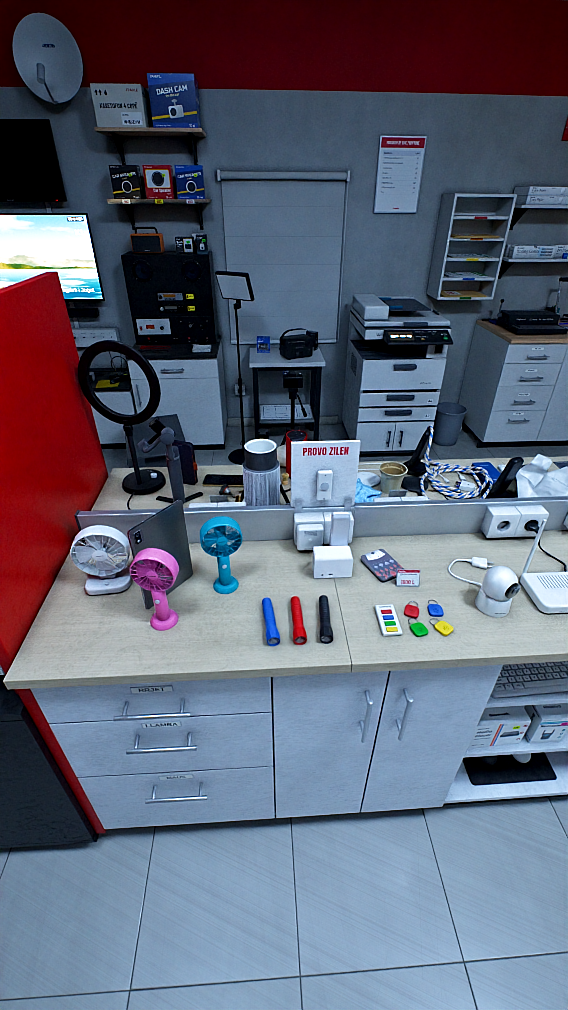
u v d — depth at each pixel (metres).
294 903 1.349
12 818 1.287
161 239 3.149
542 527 1.111
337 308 3.621
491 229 3.374
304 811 1.422
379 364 3.172
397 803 1.431
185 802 1.340
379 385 3.257
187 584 1.185
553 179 3.234
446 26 2.757
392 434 3.482
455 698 1.121
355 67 2.839
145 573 1.001
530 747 1.377
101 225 3.225
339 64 2.826
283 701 1.083
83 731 1.103
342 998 1.187
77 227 3.134
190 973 1.225
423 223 3.340
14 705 1.030
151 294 3.259
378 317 3.091
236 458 3.592
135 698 1.042
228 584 1.166
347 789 1.356
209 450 3.754
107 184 3.095
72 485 1.332
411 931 1.298
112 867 1.420
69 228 3.135
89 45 2.709
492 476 1.596
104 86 2.623
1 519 0.965
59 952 1.257
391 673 1.048
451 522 1.341
